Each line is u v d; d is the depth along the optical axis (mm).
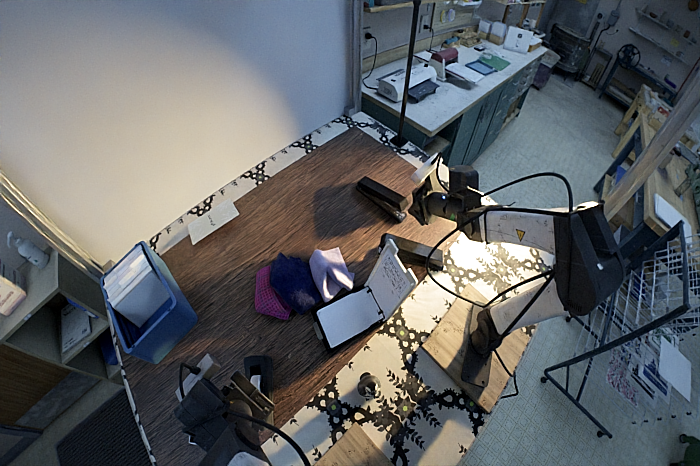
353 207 857
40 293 579
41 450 888
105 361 941
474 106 1458
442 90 1422
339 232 801
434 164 582
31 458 837
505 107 2082
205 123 733
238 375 429
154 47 505
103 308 822
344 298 669
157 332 521
